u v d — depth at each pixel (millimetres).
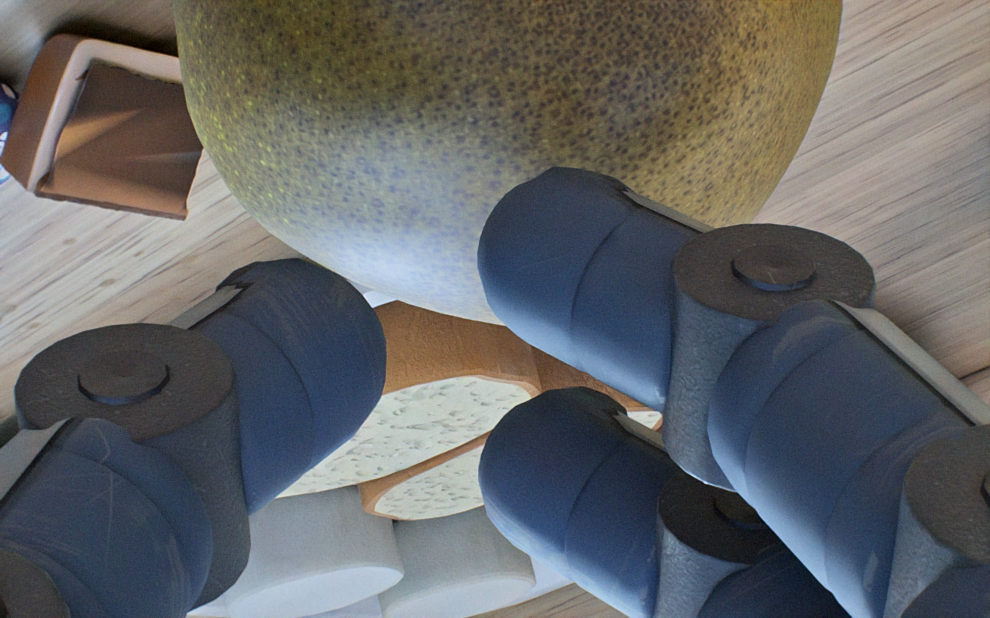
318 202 201
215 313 163
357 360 167
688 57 186
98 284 362
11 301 358
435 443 427
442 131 187
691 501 160
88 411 149
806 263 148
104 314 376
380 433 411
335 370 165
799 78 204
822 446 131
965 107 386
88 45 267
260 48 193
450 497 475
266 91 195
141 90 275
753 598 150
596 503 165
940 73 366
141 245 350
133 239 347
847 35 341
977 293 509
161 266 361
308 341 164
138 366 154
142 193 282
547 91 184
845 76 357
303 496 506
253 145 201
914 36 348
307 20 187
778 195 406
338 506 507
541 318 158
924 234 453
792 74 201
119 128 275
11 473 141
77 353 157
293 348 162
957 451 125
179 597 144
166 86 278
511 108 184
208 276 371
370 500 460
